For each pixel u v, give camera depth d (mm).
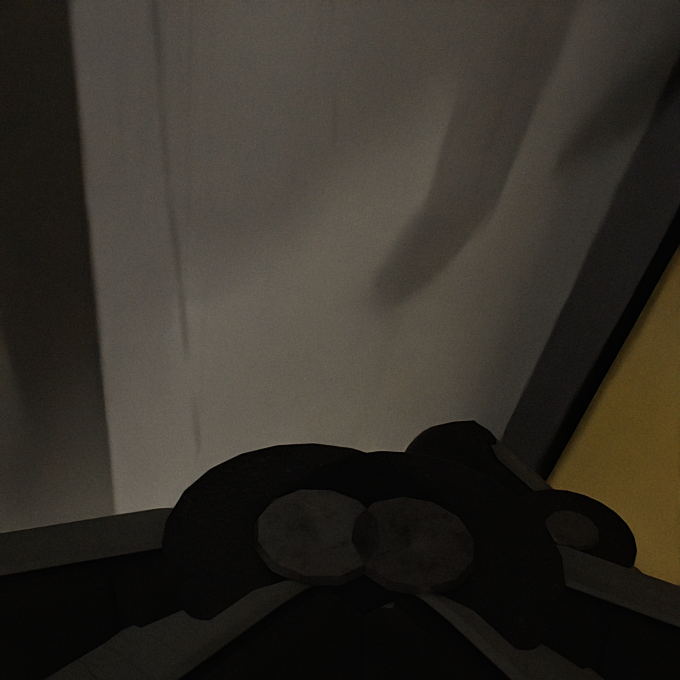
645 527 183
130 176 90
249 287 116
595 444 186
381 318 145
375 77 104
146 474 131
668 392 164
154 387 117
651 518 181
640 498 181
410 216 130
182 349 116
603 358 244
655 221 197
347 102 104
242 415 137
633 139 161
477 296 163
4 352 95
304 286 124
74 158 84
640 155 168
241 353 125
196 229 102
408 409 179
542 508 108
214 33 85
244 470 52
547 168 147
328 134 106
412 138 117
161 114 87
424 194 128
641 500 181
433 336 163
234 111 93
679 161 182
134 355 110
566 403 250
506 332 185
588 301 204
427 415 188
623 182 171
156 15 79
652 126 163
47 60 75
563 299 193
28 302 93
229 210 103
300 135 102
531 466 272
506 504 51
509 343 190
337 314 135
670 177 185
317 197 112
